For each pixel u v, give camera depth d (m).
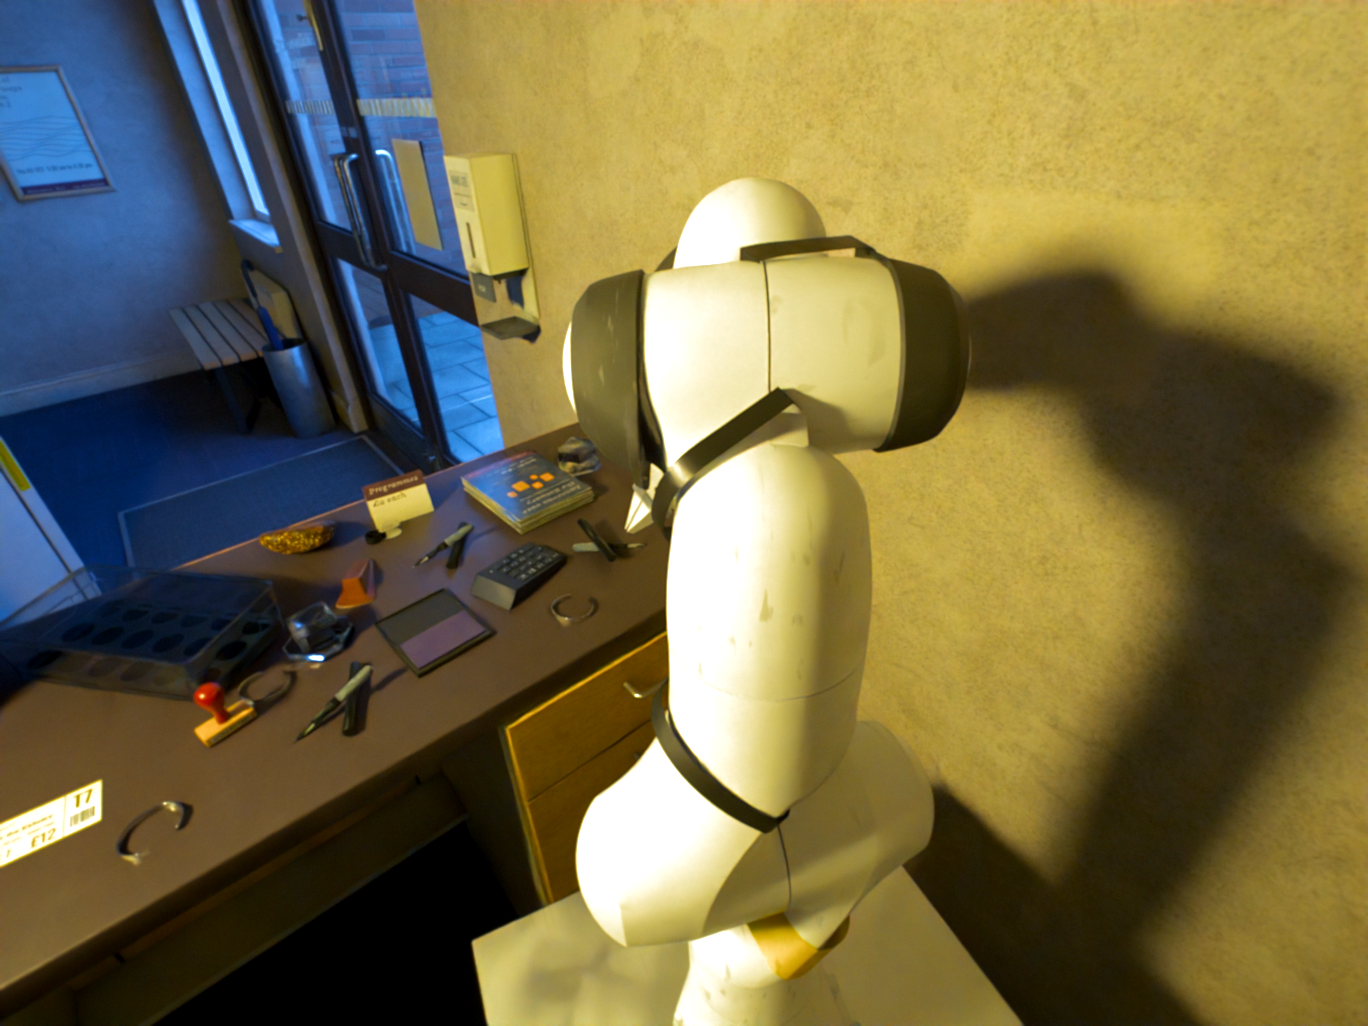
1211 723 0.703
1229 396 0.587
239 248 4.415
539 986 0.699
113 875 0.680
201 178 4.198
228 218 4.309
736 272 0.345
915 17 0.670
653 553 1.090
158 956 1.278
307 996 1.378
